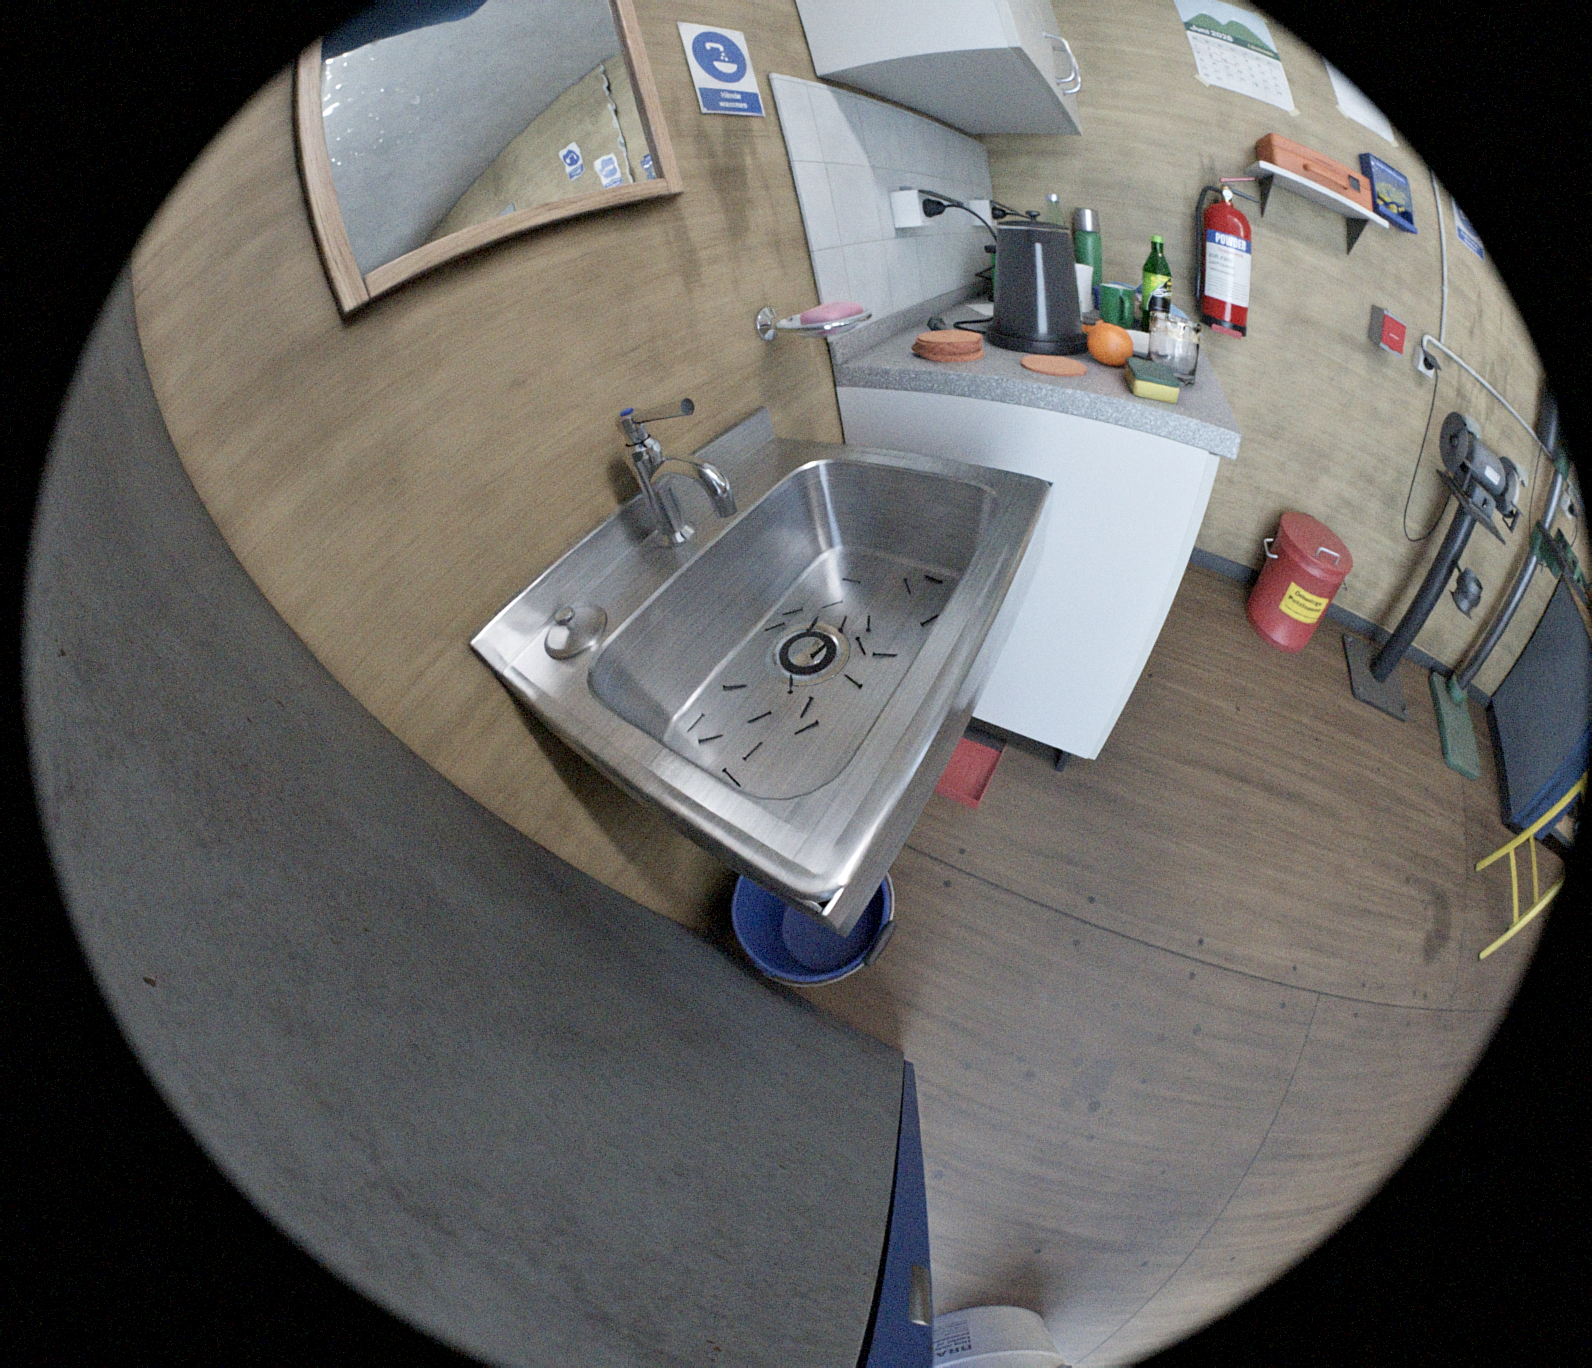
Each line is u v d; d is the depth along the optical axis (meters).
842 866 0.245
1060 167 0.783
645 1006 0.237
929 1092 0.677
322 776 0.140
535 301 0.312
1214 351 0.930
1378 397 0.576
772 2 0.225
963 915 0.926
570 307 0.342
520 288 0.294
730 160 0.379
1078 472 0.590
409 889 0.141
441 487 0.316
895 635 0.515
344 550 0.258
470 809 0.360
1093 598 0.720
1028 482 0.457
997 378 0.562
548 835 0.521
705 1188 0.081
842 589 0.579
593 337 0.377
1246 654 1.163
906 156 0.603
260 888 0.056
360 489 0.255
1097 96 0.513
